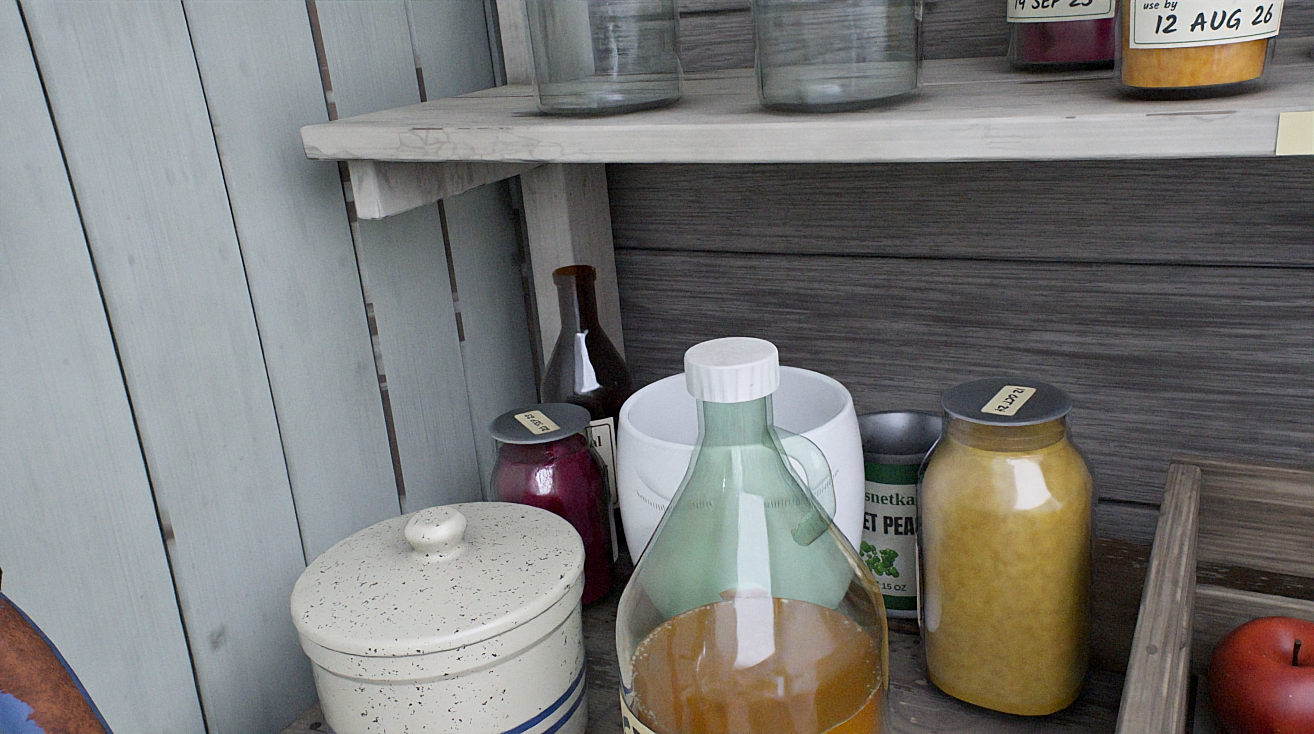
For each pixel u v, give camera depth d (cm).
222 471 67.9
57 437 59.0
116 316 61.4
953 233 83.6
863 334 89.1
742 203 89.8
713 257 92.5
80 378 59.8
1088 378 83.0
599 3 89.5
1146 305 79.7
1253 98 48.8
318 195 73.0
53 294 58.2
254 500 70.2
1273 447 79.4
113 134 60.5
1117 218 78.7
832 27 82.6
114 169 60.7
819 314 90.2
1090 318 81.6
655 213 93.4
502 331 91.4
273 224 69.9
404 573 60.6
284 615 73.1
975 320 85.0
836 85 67.6
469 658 56.6
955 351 86.5
